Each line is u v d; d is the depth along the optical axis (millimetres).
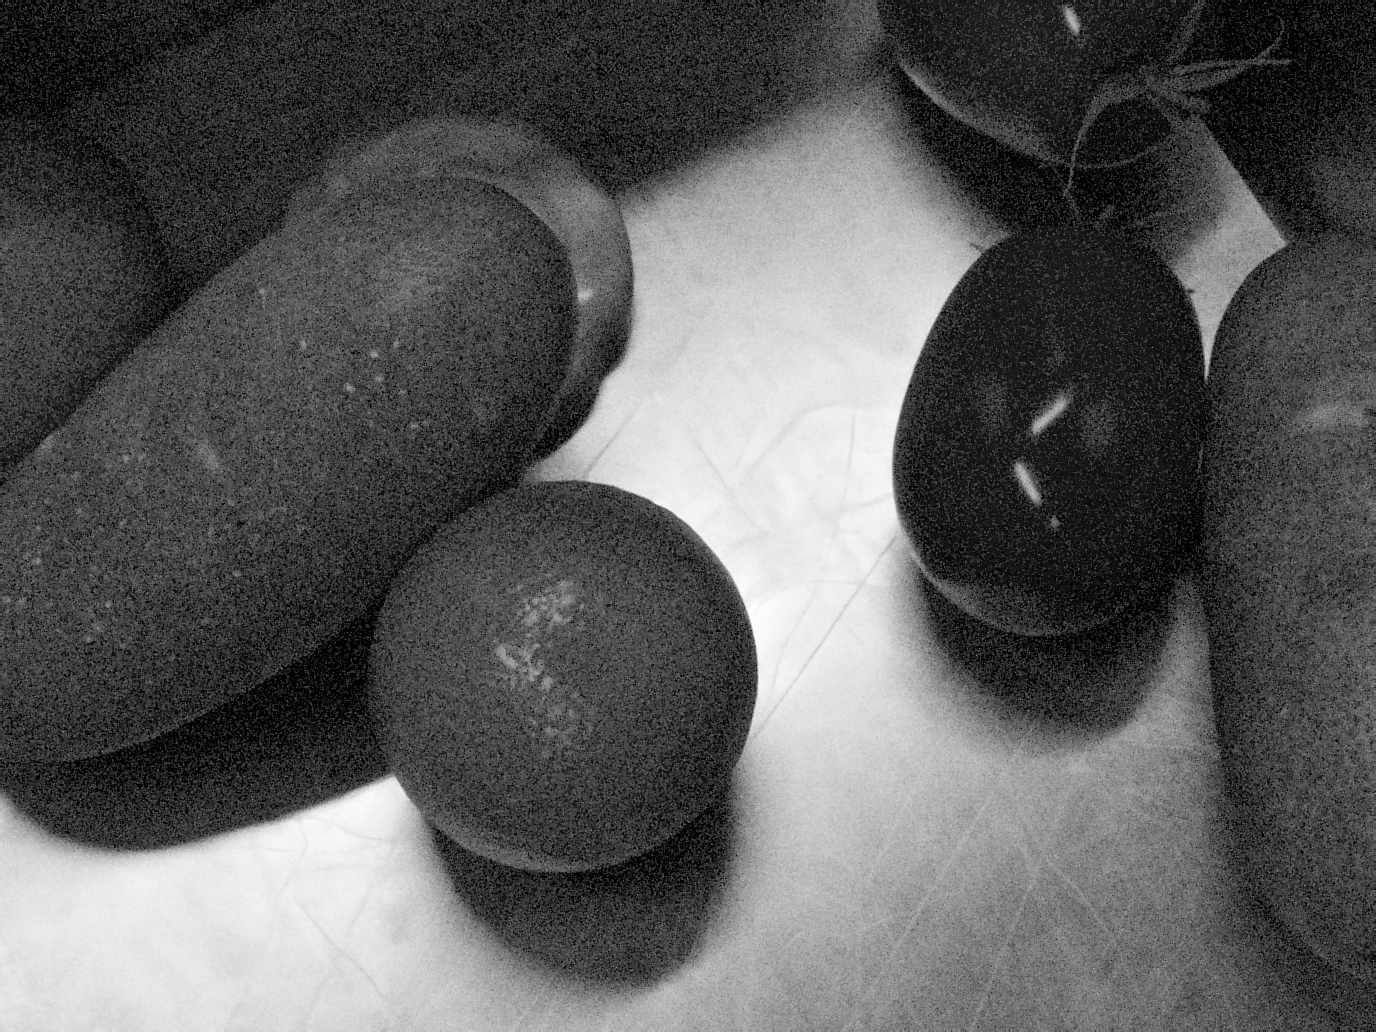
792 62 644
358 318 539
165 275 594
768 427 615
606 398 618
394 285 540
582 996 575
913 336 621
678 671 536
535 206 614
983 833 585
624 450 614
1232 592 558
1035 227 587
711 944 578
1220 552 565
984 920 579
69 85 638
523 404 550
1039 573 558
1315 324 562
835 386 618
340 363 538
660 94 642
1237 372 570
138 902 583
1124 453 556
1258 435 561
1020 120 593
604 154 637
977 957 576
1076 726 592
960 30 594
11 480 566
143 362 558
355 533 546
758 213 632
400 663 541
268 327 543
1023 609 567
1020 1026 572
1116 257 575
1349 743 533
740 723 551
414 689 538
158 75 644
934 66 604
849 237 630
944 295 625
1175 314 574
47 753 563
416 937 580
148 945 580
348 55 646
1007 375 561
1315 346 560
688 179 635
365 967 578
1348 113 593
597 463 613
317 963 578
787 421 615
